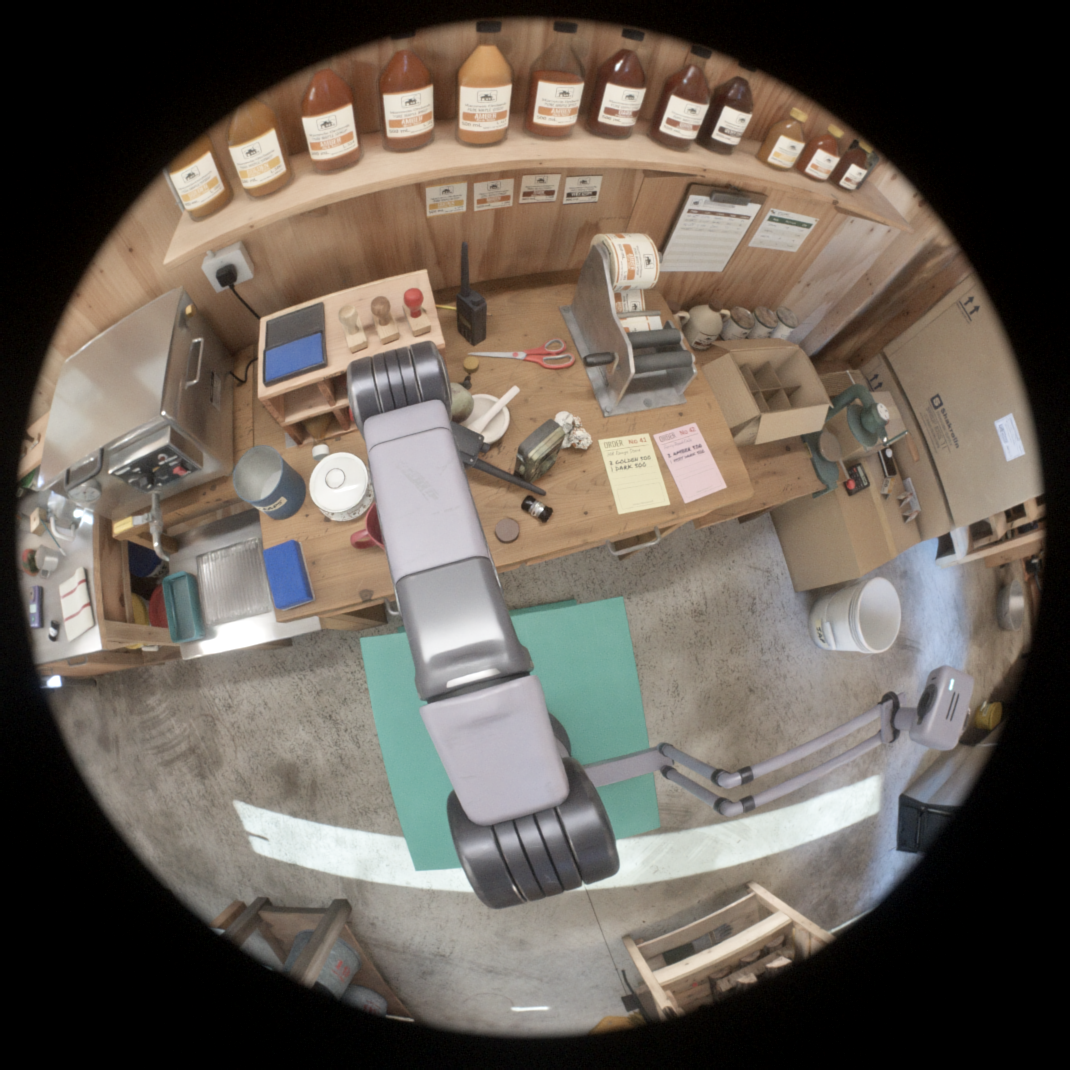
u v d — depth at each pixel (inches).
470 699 7.57
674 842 58.98
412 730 33.30
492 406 33.41
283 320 25.79
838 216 32.93
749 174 21.12
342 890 51.88
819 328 65.92
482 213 29.61
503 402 32.14
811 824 60.49
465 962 49.89
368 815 56.36
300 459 32.24
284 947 41.61
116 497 25.03
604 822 7.48
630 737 34.65
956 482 47.28
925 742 12.59
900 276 50.50
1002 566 78.09
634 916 54.76
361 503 31.29
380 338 25.10
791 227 35.39
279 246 25.51
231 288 25.16
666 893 56.27
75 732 49.46
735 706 65.34
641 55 15.85
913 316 60.02
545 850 7.17
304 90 13.66
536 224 32.22
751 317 48.58
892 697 17.95
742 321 48.16
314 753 57.91
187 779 52.94
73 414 19.11
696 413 36.24
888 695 18.33
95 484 21.53
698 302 48.72
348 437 32.99
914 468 55.98
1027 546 61.63
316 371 25.15
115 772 49.65
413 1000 45.44
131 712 53.99
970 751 57.39
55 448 18.37
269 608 38.24
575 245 35.81
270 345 25.25
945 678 12.93
